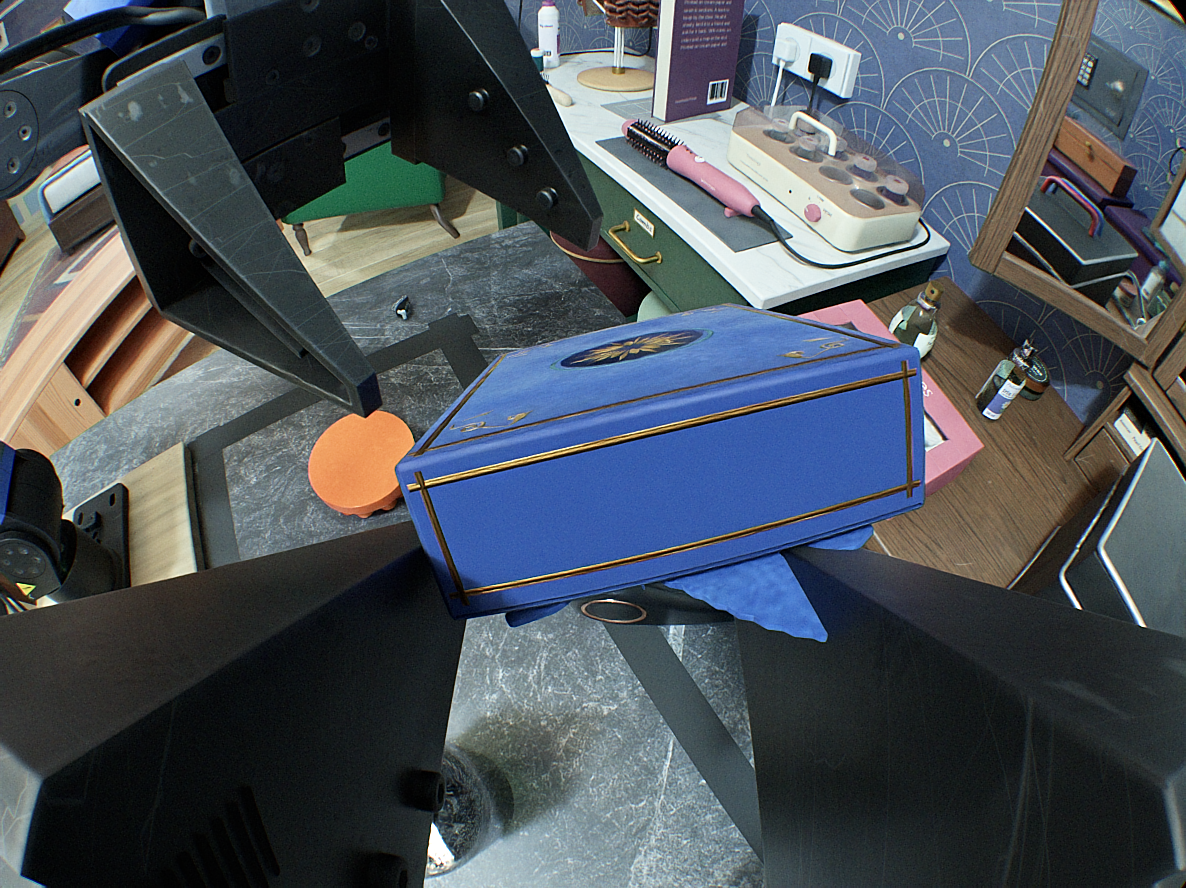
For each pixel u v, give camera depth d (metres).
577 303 0.505
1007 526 0.455
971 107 0.519
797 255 0.579
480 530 0.065
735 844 0.257
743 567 0.071
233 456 0.407
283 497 0.386
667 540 0.066
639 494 0.064
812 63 0.682
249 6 0.091
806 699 0.057
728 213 0.632
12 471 0.205
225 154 0.080
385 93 0.147
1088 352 0.512
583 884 0.246
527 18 1.559
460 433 0.070
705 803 0.274
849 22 0.614
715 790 0.278
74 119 0.100
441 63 0.126
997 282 0.627
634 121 0.718
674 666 0.323
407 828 0.054
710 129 0.817
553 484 0.063
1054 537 0.420
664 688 0.316
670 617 0.317
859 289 0.661
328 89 0.128
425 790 0.058
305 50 0.110
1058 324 0.548
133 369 1.277
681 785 0.281
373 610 0.051
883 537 0.454
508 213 1.383
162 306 0.110
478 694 0.312
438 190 1.732
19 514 0.196
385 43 0.130
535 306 0.502
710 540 0.066
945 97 0.549
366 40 0.124
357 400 0.104
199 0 0.108
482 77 0.123
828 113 0.774
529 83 0.127
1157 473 0.272
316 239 1.993
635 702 0.311
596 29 1.253
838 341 0.070
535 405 0.074
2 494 0.185
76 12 0.070
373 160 1.592
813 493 0.064
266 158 0.127
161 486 0.367
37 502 0.215
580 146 0.777
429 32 0.119
